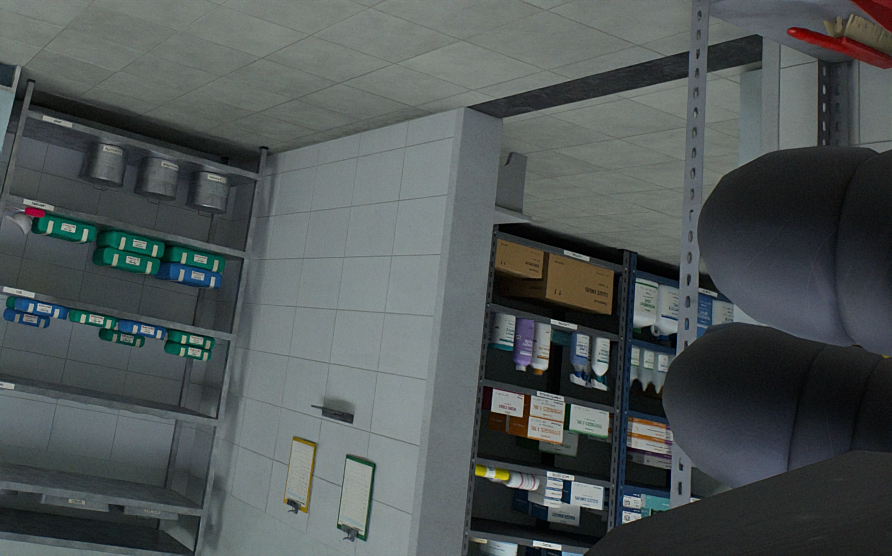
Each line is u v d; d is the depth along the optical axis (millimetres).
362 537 2853
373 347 3081
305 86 3098
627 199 3707
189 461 4133
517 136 3173
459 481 2720
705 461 103
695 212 1632
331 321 3363
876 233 79
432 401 2735
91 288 4110
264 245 4023
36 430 3915
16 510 3801
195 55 3009
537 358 4404
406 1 2268
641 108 2669
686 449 106
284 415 3492
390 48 2601
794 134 1915
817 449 93
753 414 98
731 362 102
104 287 4132
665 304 4738
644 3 2029
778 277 85
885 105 1762
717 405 101
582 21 2180
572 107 2777
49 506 3886
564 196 3865
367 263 3247
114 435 4033
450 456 2724
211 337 3900
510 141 3249
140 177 3998
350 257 3360
